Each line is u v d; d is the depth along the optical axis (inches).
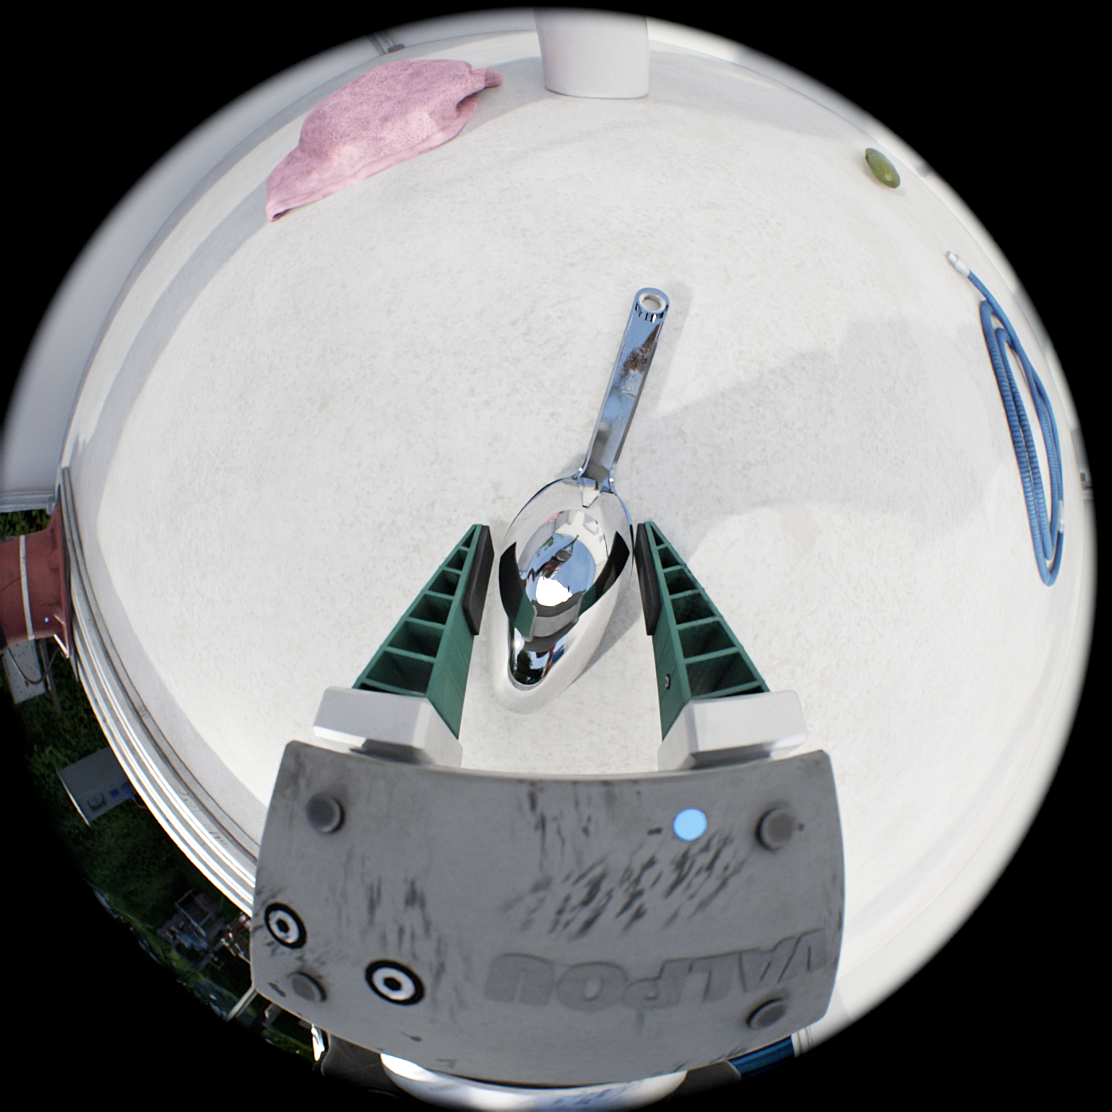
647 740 5.11
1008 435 3.34
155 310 5.83
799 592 4.70
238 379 5.40
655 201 4.31
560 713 5.20
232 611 5.78
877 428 4.28
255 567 5.61
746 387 4.54
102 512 6.65
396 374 5.05
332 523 5.35
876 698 4.62
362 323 5.04
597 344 4.73
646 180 4.25
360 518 5.28
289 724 5.82
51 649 16.14
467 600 3.70
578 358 4.77
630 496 4.87
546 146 4.32
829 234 3.84
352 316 5.05
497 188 4.57
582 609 3.92
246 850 6.18
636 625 4.99
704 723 2.32
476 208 4.65
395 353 5.03
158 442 5.87
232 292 5.32
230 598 5.76
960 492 4.02
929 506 4.22
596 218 4.48
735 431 4.63
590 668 5.10
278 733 5.90
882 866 4.72
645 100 3.69
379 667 3.10
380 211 4.81
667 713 3.06
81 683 33.35
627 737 5.13
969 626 4.16
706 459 4.71
